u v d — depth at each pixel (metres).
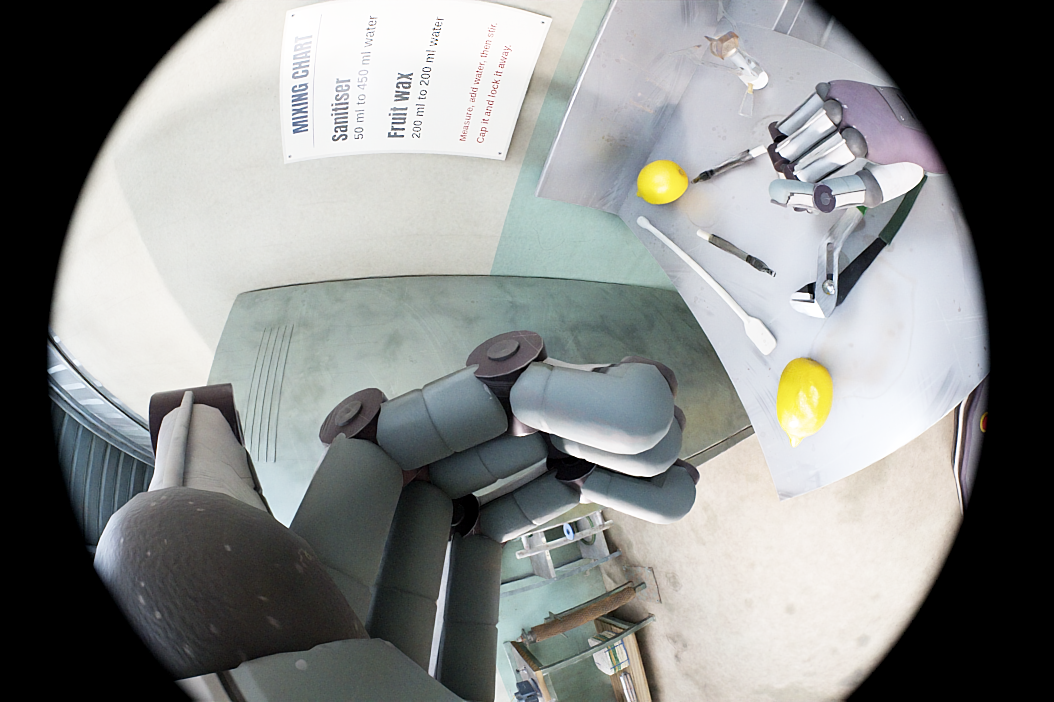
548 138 0.321
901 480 0.246
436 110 0.246
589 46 0.197
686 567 1.145
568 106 0.269
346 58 0.145
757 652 0.528
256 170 0.214
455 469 0.057
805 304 0.177
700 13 0.110
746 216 0.232
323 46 0.118
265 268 0.349
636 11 0.133
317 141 0.222
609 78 0.230
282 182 0.250
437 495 0.055
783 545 0.662
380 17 0.114
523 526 0.062
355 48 0.139
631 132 0.307
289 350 0.339
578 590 1.802
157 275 0.213
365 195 0.326
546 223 0.459
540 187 0.376
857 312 0.130
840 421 0.151
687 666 0.881
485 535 0.062
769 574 0.677
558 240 0.499
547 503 0.061
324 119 0.202
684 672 0.877
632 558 1.583
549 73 0.232
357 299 0.421
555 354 0.468
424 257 0.458
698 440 0.454
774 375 0.229
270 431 0.273
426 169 0.323
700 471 1.156
